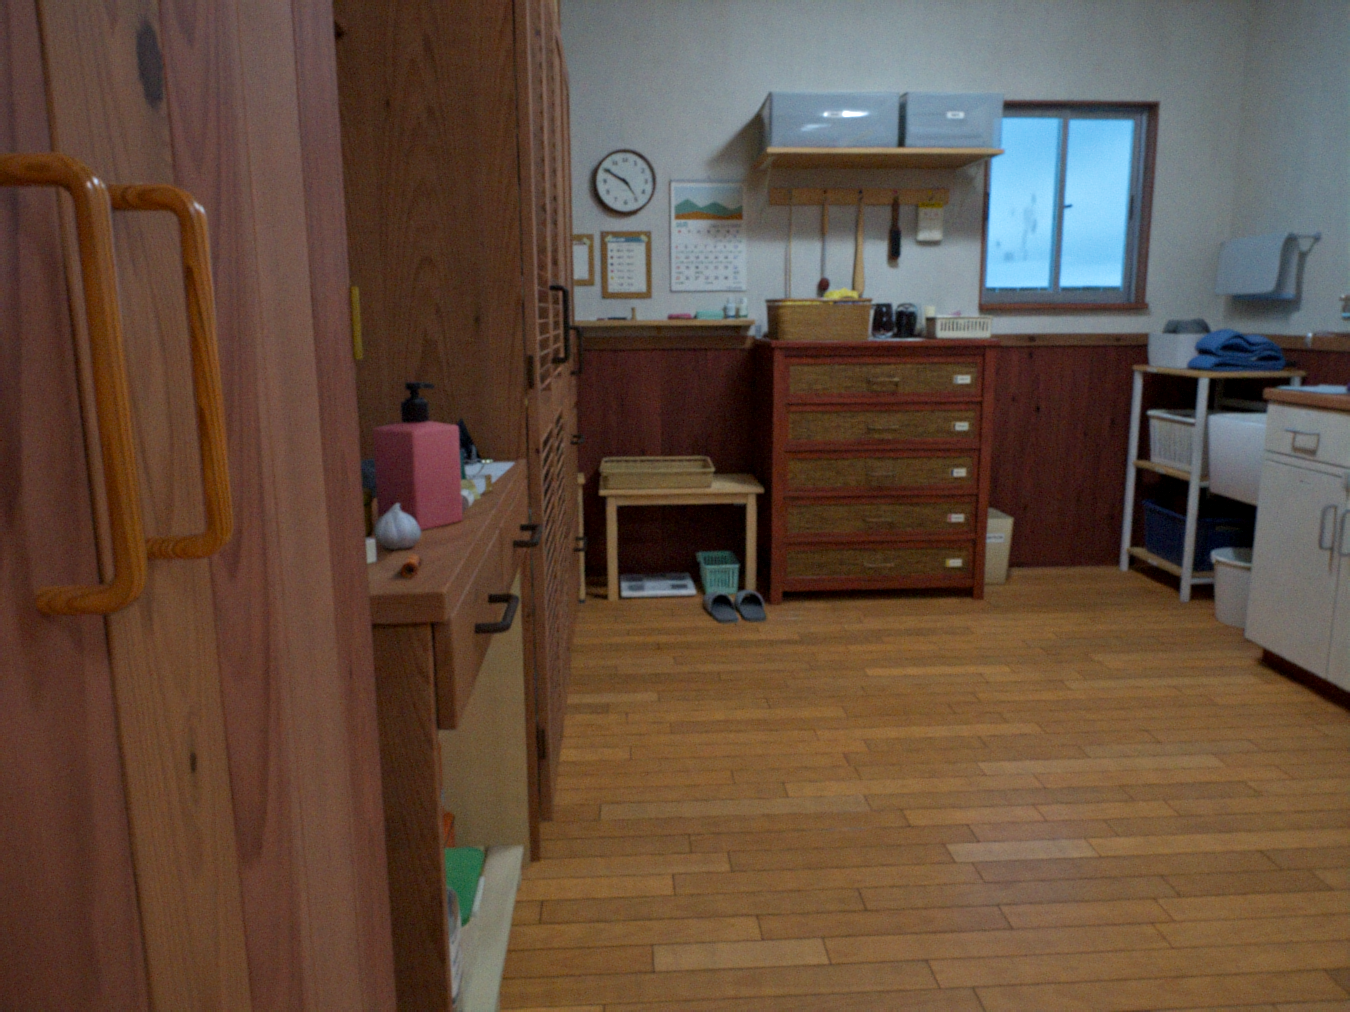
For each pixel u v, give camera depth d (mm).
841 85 3943
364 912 860
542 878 1981
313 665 731
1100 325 4176
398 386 1852
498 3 1744
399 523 1151
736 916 1854
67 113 413
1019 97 3991
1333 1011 1587
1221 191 4106
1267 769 2426
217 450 468
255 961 606
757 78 3920
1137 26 3968
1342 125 3484
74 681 411
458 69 1760
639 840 2122
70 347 413
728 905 1887
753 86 3924
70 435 412
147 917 470
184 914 510
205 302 456
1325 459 2787
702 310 4069
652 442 4146
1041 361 4181
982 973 1688
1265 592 3059
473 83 1765
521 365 1859
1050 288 4227
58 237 405
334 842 776
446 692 1041
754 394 4135
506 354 1853
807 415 3715
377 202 1792
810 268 4064
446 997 1085
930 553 3840
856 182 4013
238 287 598
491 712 1955
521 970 1704
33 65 389
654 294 4046
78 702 414
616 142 3932
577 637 3448
